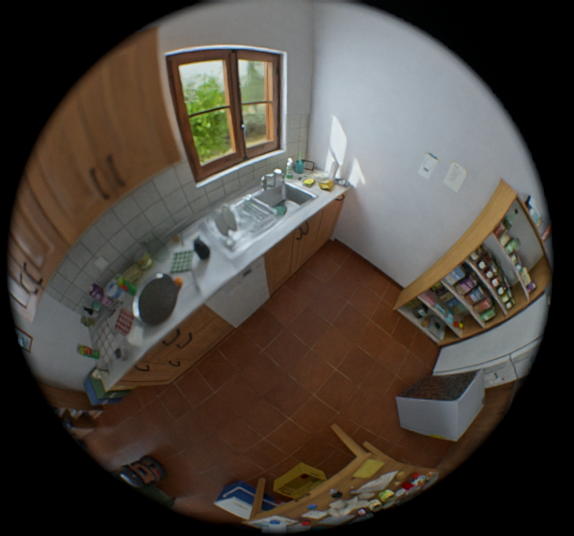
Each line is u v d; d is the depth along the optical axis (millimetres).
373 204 1390
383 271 1796
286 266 1475
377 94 634
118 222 636
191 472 472
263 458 745
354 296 1709
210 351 1379
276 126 1105
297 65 647
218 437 859
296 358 1365
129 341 540
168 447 639
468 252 633
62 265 356
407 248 1361
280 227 1045
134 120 257
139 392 978
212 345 1293
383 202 1293
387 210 1310
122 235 698
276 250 1132
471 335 790
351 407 1046
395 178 1055
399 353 1298
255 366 1320
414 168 868
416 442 556
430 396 636
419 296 1204
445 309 1093
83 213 282
